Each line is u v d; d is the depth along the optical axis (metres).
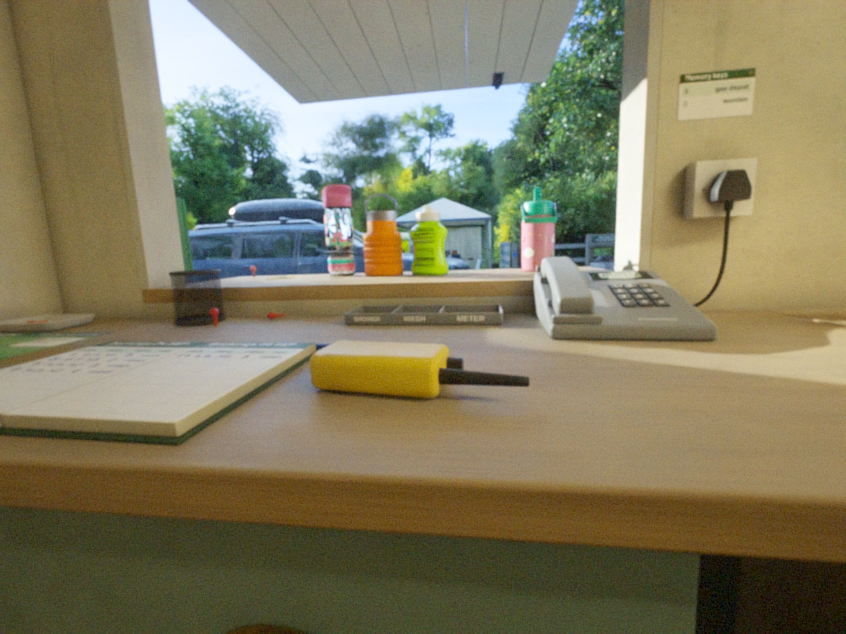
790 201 0.586
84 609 0.251
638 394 0.288
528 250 0.838
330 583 0.222
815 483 0.177
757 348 0.396
